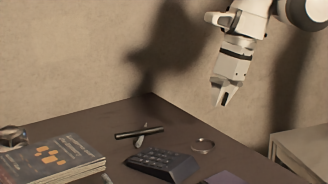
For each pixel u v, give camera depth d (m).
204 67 1.552
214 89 1.067
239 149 1.113
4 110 1.238
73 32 1.278
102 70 1.359
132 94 1.436
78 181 1.003
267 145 1.831
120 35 1.356
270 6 1.046
